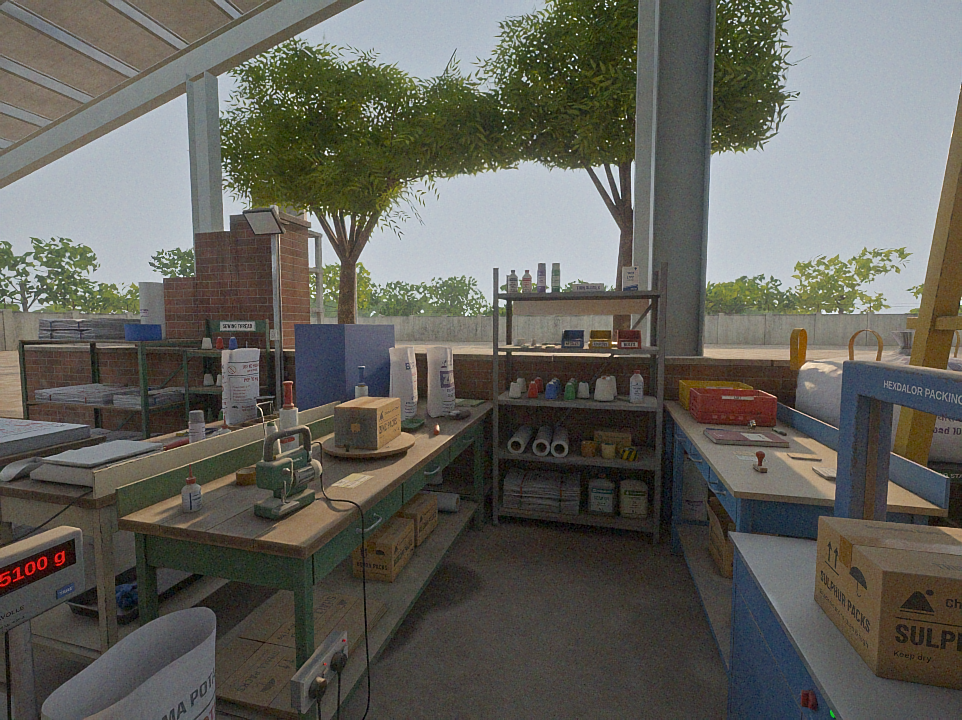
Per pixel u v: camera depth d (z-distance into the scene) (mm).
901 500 1470
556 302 3613
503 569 2747
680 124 3745
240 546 1348
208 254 4747
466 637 2149
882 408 1236
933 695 842
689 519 3001
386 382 3837
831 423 2512
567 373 3626
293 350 4360
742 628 1406
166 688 1010
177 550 1466
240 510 1536
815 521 1530
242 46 7694
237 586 2569
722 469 1785
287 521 1450
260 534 1363
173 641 1196
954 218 1624
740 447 2104
